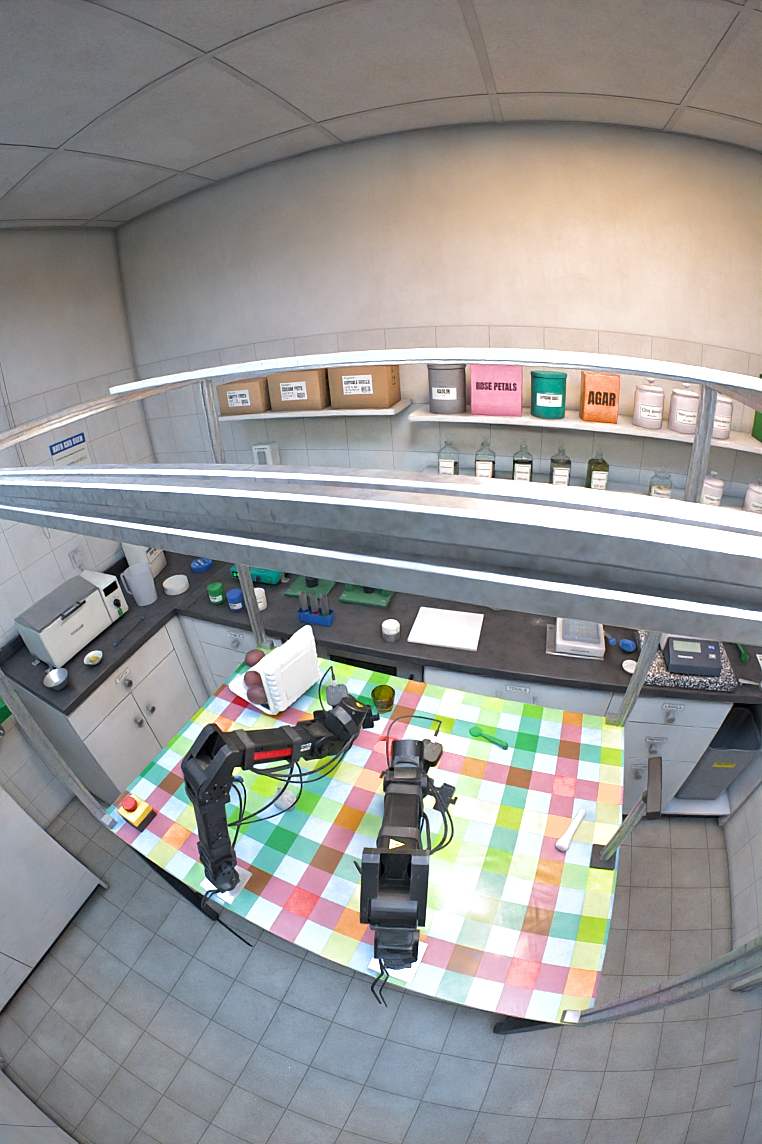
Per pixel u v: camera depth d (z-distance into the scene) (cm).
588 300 124.3
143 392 94.4
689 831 139.8
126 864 156.6
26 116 53.0
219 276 167.2
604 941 58.7
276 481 15.9
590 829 83.1
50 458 169.6
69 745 153.5
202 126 91.3
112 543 211.6
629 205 100.4
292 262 154.5
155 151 100.2
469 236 128.0
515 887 74.8
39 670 148.0
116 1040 82.7
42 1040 72.6
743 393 47.5
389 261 142.6
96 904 136.2
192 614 179.1
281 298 164.1
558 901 69.6
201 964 118.6
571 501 11.8
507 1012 50.6
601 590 10.8
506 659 138.0
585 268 118.9
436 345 152.9
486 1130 54.6
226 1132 56.2
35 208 109.8
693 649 113.6
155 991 105.3
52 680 140.6
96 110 64.2
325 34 53.4
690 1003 74.2
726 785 132.4
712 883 114.4
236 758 66.7
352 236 141.7
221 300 173.0
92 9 27.0
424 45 58.5
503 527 11.2
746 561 8.4
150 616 177.8
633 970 95.7
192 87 67.7
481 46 56.4
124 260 176.9
